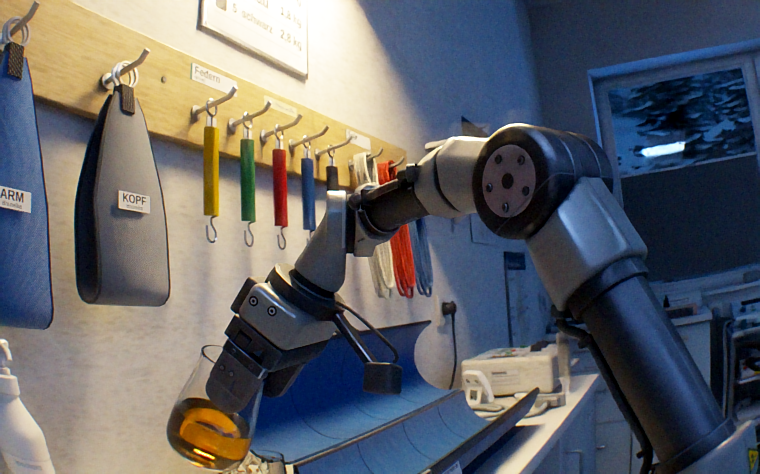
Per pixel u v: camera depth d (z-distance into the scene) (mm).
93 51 726
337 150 1272
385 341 473
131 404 689
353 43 1469
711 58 3389
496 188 351
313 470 680
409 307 1507
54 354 600
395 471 804
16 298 491
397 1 1773
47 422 550
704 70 3399
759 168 3147
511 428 1096
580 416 1382
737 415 2358
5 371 448
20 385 534
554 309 330
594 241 307
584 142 359
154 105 819
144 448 683
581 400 1328
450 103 2052
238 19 1051
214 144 865
